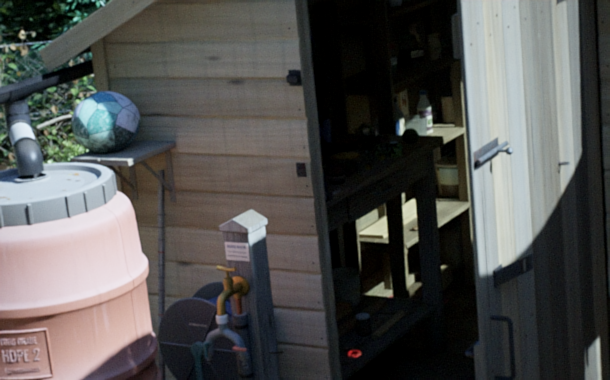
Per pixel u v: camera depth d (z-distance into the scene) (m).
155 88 4.422
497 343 3.096
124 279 3.798
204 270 4.514
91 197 3.758
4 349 3.713
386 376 5.410
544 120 3.319
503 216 3.100
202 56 4.299
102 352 3.770
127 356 3.835
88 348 3.744
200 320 4.295
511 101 3.118
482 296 3.005
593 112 3.659
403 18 6.350
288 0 4.100
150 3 4.199
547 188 3.356
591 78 3.633
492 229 3.043
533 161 3.261
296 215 4.279
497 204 3.065
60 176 3.989
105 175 3.871
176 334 4.358
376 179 4.953
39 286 3.667
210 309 4.263
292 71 4.150
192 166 4.429
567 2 3.438
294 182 4.251
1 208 3.668
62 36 4.402
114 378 3.792
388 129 5.614
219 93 4.304
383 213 6.208
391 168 5.050
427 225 5.460
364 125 5.475
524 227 3.223
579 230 3.590
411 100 6.459
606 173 3.748
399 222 5.700
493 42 3.008
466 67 2.881
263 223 4.033
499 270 3.064
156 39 4.378
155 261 4.615
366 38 6.023
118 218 3.798
